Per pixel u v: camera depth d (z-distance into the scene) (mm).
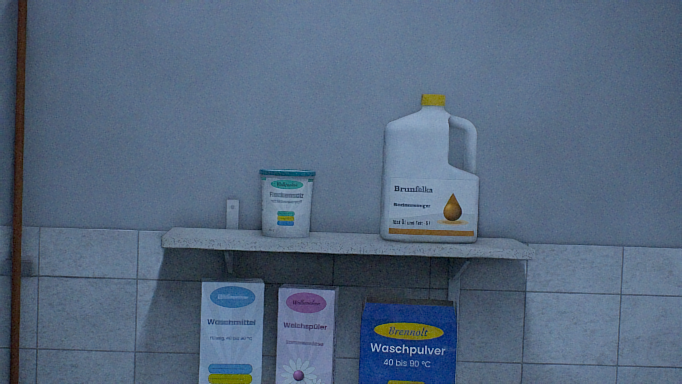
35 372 2393
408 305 2270
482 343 2425
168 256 2390
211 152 2389
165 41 2373
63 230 2378
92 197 2385
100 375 2398
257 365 2266
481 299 2420
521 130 2411
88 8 2363
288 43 2382
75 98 2372
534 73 2405
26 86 2367
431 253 2195
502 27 2397
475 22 2395
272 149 2393
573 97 2411
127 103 2377
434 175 2235
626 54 2411
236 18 2375
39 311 2386
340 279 2406
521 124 2410
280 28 2380
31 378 2393
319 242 2187
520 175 2416
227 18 2375
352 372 2418
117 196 2387
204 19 2373
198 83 2380
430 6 2389
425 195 2236
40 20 2360
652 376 2443
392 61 2393
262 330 2264
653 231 2434
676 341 2441
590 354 2436
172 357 2402
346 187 2404
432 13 2390
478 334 2424
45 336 2389
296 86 2388
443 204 2238
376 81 2394
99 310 2391
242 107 2386
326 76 2389
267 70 2384
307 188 2250
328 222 2407
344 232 2409
